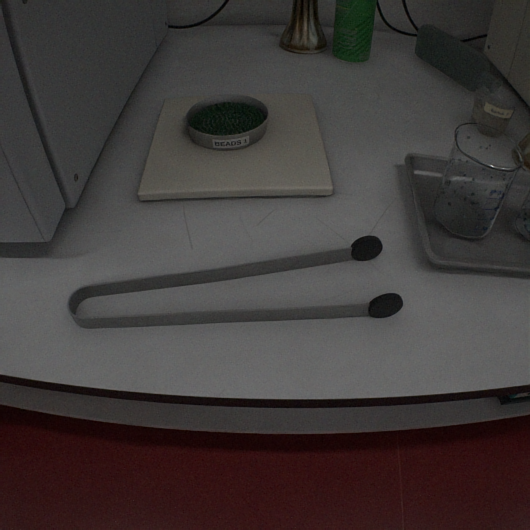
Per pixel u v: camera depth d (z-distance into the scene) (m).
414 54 0.706
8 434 0.975
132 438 1.000
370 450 0.982
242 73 0.630
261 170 0.449
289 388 0.316
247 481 0.939
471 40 0.718
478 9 0.706
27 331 0.343
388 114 0.556
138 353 0.334
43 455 0.949
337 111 0.556
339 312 0.347
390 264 0.390
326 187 0.434
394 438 0.998
